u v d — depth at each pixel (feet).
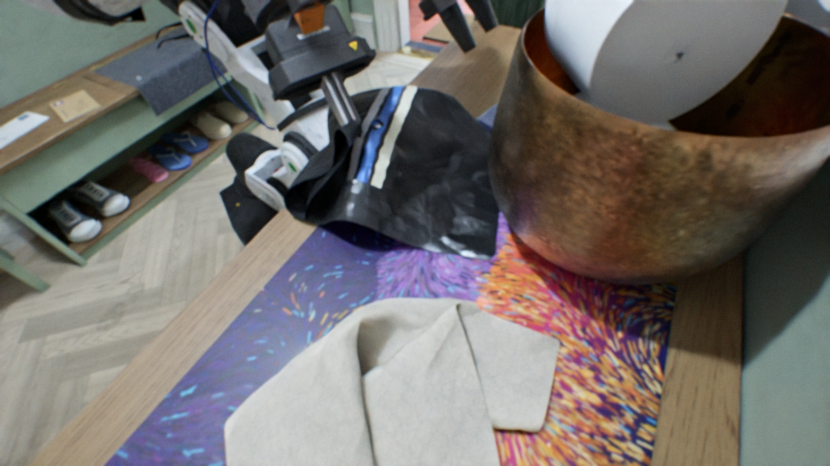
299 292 1.296
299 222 1.511
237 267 1.388
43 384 3.787
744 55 0.936
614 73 0.925
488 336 1.154
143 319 4.188
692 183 0.760
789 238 1.120
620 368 1.081
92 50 4.945
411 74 7.180
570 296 1.232
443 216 1.444
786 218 1.175
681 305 1.201
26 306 4.377
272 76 1.288
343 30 1.346
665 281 1.030
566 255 1.044
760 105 1.123
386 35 7.574
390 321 1.135
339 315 1.234
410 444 0.959
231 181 5.546
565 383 1.063
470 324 1.170
